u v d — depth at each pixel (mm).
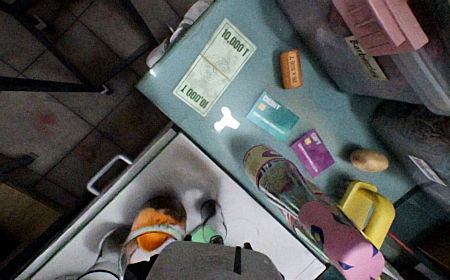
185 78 309
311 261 429
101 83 942
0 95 1077
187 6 1110
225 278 79
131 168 350
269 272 151
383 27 180
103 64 1108
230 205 373
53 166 1182
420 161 340
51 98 1107
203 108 323
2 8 813
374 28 195
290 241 411
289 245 413
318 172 386
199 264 144
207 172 352
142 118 1198
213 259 158
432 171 339
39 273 343
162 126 1226
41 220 1017
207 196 362
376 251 145
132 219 349
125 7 541
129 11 569
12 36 1034
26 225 1012
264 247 404
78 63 1091
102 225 343
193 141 354
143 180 337
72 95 1118
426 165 337
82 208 1148
